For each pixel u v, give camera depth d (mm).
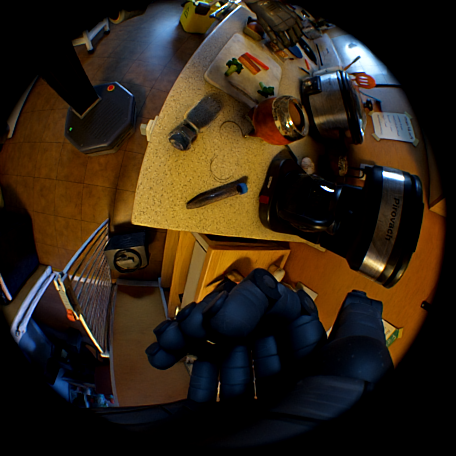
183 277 748
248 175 264
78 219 736
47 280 519
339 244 236
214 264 365
